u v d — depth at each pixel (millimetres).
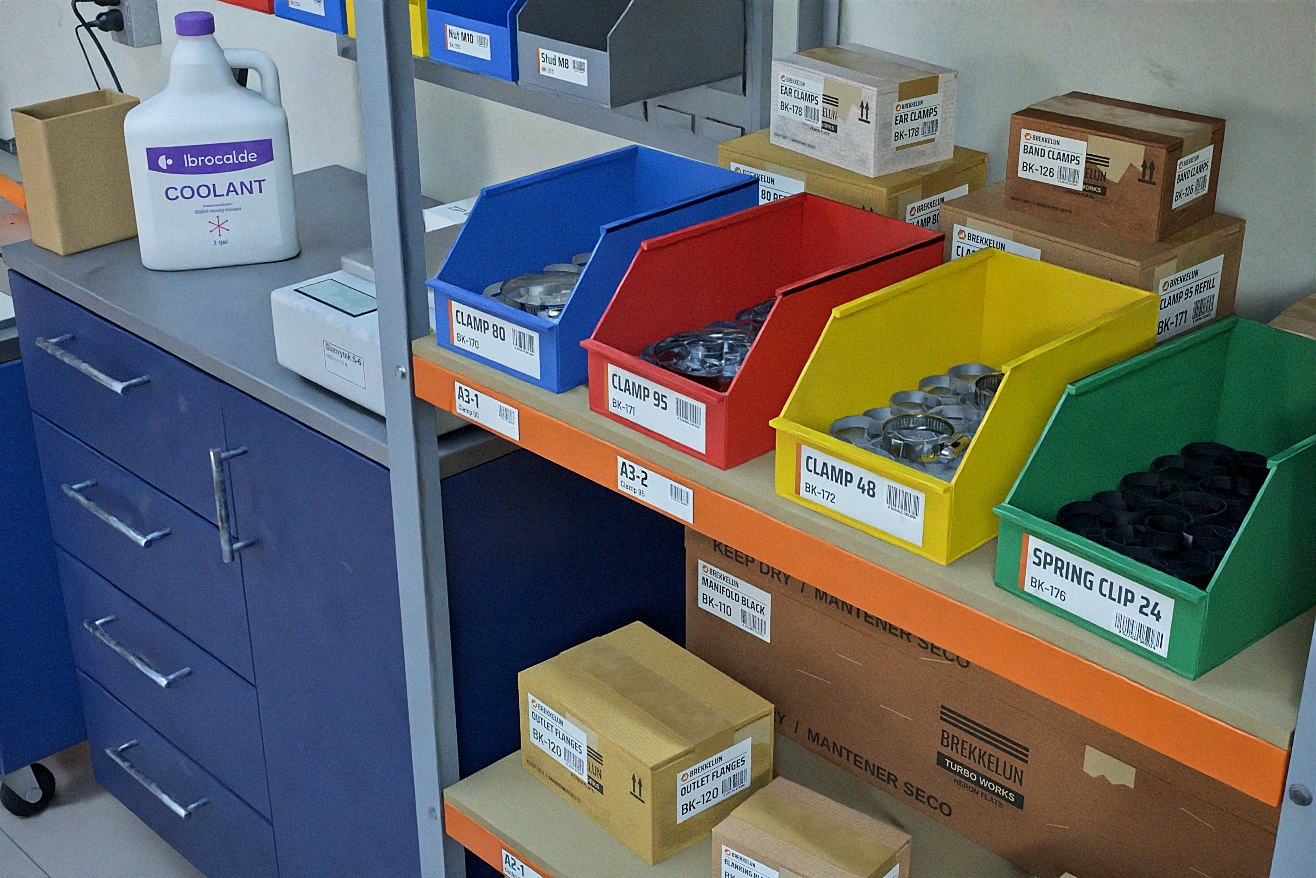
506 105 2237
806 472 1241
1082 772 1536
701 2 1815
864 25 1786
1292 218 1516
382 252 1516
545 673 1720
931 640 1188
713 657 1859
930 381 1360
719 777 1651
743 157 1659
